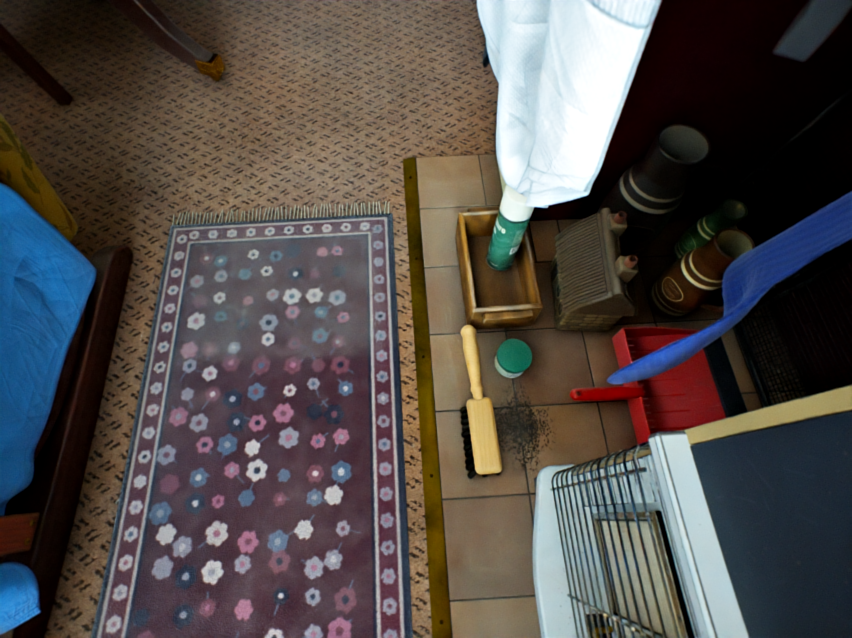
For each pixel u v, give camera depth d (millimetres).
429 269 927
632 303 741
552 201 327
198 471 773
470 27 1236
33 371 683
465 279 855
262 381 836
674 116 731
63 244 754
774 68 663
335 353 856
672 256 932
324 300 901
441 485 761
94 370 814
